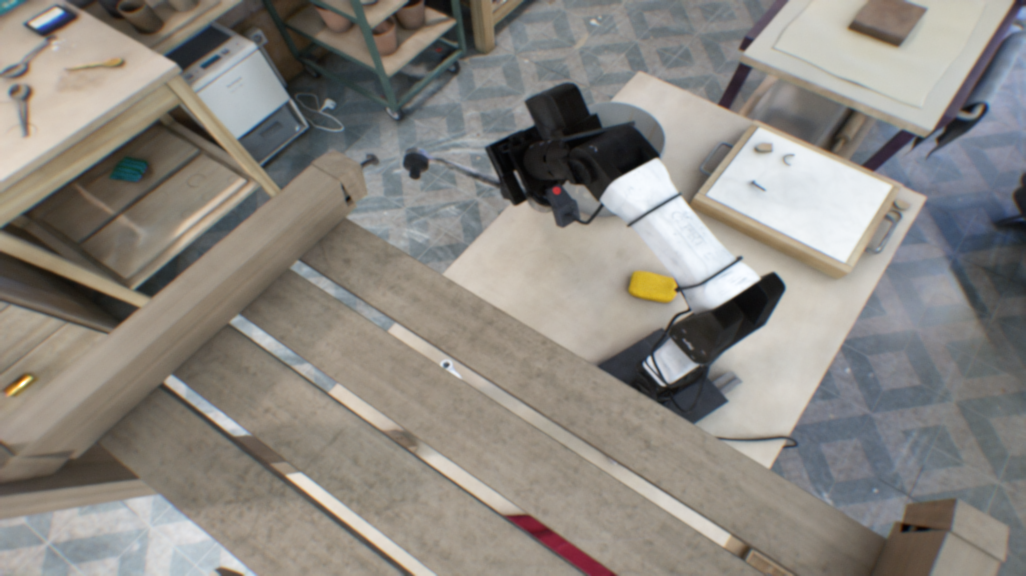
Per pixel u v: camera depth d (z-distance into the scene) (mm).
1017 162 2199
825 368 982
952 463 1699
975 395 1791
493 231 1109
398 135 2275
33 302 1473
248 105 1929
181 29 1580
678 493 364
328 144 2256
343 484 367
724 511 359
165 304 374
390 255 443
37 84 1346
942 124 1274
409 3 2088
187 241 1787
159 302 375
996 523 315
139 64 1376
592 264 1076
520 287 1055
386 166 2206
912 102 1232
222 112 1860
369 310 1932
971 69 1313
